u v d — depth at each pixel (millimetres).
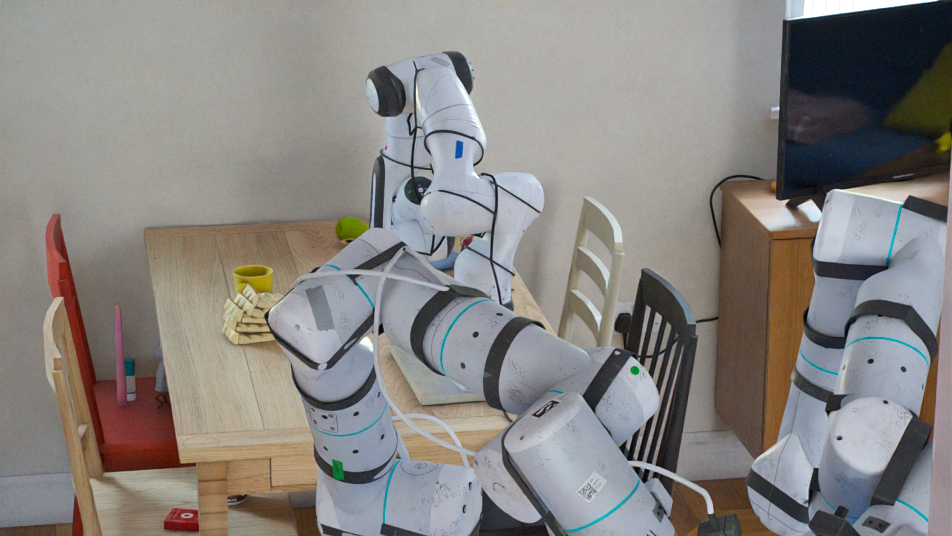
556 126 5931
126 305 5878
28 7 5623
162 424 5400
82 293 5850
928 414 5840
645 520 2610
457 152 4735
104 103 5721
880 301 2993
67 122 5719
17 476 5956
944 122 5877
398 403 4709
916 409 2936
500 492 2698
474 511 3244
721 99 5983
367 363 3031
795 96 5618
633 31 5892
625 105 5945
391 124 5017
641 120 5964
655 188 6023
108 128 5740
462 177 4705
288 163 5842
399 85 4858
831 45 5633
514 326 2803
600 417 2705
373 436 3108
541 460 2584
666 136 5987
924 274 3025
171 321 5165
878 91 5743
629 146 5979
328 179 5871
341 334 2929
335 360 2945
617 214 6027
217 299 5305
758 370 5802
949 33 5810
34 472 5966
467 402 4716
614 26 5880
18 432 5928
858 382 2932
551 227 6007
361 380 3032
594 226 5651
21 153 5722
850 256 3095
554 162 5957
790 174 5672
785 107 5612
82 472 4708
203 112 5768
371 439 3109
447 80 4801
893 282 3006
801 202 5776
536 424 2592
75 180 5764
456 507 3184
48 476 5968
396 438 3177
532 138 5929
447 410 4675
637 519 2605
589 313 5626
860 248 3086
